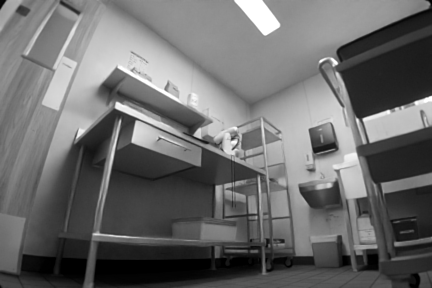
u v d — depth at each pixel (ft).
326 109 9.323
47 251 4.023
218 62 9.651
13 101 3.563
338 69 2.653
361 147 2.207
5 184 3.187
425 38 2.018
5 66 3.535
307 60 9.405
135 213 5.757
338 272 5.344
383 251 1.789
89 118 5.494
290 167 9.625
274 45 8.740
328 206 7.690
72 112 5.193
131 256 5.335
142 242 3.439
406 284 1.596
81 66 5.653
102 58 6.213
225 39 8.532
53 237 4.188
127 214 5.584
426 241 4.297
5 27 3.583
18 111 3.600
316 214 8.249
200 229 5.066
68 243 4.372
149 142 3.969
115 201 5.443
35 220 4.026
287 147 10.040
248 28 8.049
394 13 6.919
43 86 4.044
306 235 8.239
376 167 2.464
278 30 8.081
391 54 2.304
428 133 1.807
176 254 6.335
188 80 8.968
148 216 6.017
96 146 5.032
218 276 5.312
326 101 9.435
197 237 5.062
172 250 6.275
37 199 4.162
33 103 3.835
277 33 8.207
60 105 4.228
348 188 5.898
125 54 6.894
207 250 7.266
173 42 8.673
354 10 7.067
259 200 6.508
